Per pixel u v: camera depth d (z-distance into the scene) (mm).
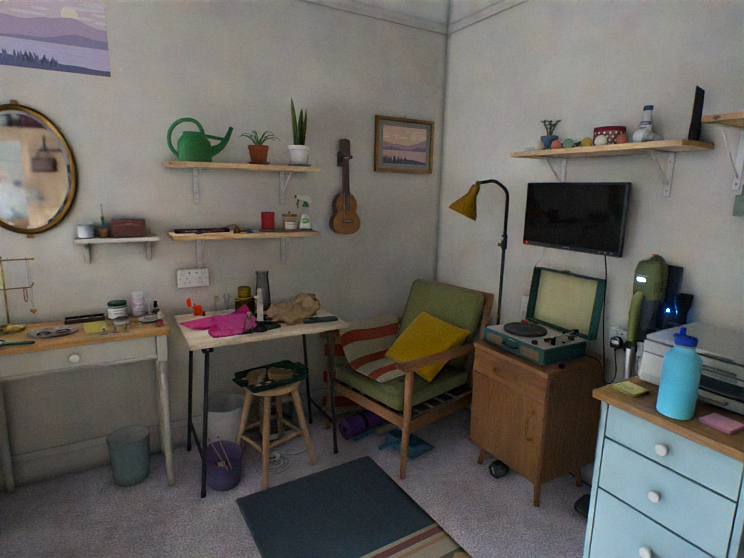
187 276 2241
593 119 2008
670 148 1611
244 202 2354
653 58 1772
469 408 2855
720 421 1232
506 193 2249
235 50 2207
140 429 2175
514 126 2395
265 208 2414
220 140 2148
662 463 1300
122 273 2130
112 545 1723
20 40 1807
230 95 2231
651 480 1331
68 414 2120
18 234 1911
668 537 1301
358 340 2519
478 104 2611
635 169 1865
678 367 1241
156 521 1851
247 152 2318
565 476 2199
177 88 2111
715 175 1622
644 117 1745
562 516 1927
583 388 1957
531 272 2371
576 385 1927
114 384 2196
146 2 1994
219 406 2425
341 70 2492
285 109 2376
